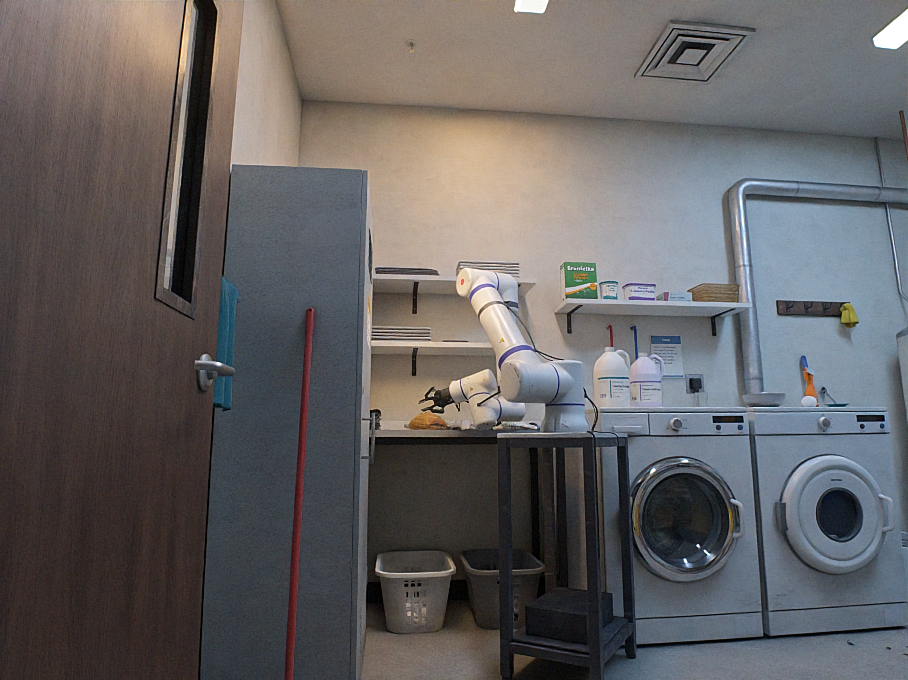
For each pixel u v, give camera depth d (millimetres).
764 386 3519
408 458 3211
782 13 2768
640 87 3390
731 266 3633
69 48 741
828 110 3602
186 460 1160
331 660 1762
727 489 2449
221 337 1582
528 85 3376
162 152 1032
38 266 690
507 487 2135
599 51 3072
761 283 3637
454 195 3508
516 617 2734
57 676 724
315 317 1939
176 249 1190
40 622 692
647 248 3590
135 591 941
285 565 1795
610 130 3704
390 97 3492
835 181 3832
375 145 3508
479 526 3190
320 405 1891
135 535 943
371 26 2879
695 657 2233
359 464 1875
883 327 3683
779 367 3552
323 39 2970
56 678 722
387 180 3478
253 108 2337
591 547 1942
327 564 1809
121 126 883
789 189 3661
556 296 3469
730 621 2402
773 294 3633
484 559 3083
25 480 668
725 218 3687
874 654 2203
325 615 1783
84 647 788
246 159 2250
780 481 2530
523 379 2138
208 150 1255
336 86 3376
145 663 972
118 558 886
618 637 2080
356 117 3526
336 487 1852
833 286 3692
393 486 3176
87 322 800
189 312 1164
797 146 3845
